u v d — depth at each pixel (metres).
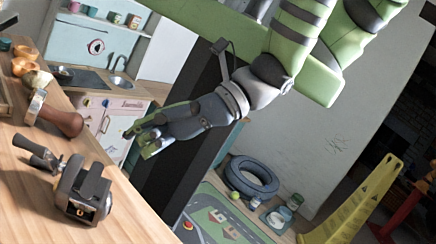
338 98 2.157
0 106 0.318
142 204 0.358
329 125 2.201
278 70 0.426
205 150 0.915
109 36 1.352
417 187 2.521
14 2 0.879
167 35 1.692
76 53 1.261
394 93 1.907
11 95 0.384
